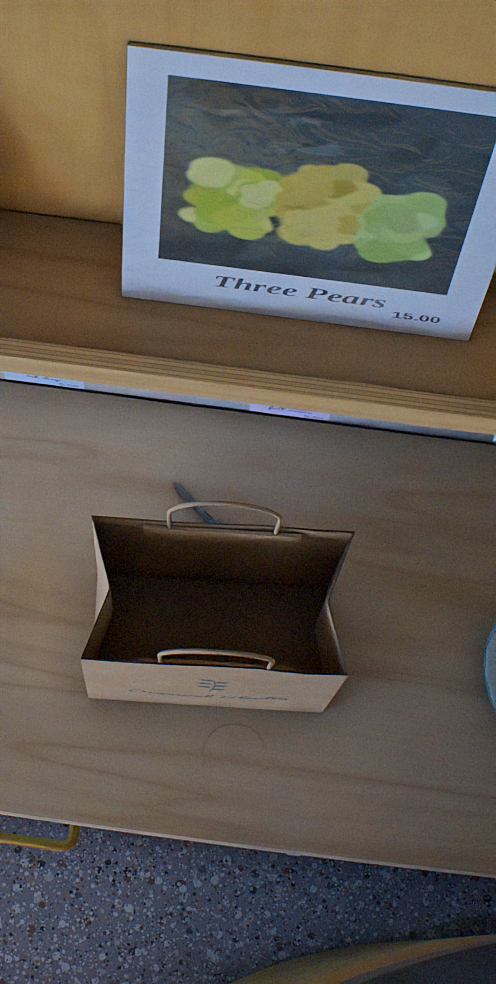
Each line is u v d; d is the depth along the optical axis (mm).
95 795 1764
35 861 2525
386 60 1000
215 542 1666
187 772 1767
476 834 1741
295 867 2511
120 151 1164
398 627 1797
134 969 2482
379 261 1176
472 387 1240
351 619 1801
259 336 1254
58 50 1046
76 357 1235
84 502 1840
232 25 989
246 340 1253
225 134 1081
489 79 1002
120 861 2521
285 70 1019
